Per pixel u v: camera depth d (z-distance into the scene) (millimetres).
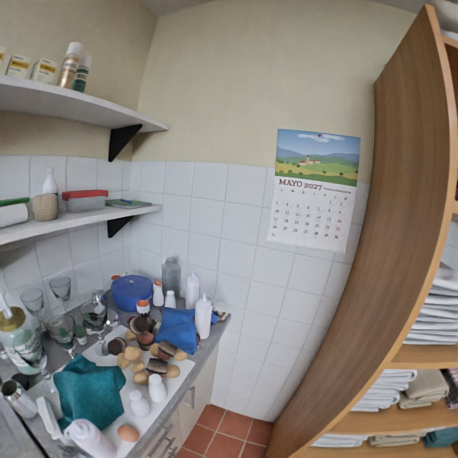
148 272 1004
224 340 915
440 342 258
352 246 624
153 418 351
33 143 435
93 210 606
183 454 689
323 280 687
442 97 151
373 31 380
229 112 692
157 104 794
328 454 428
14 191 412
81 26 378
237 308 848
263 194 713
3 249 396
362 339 393
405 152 321
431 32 106
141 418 342
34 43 266
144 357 553
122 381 427
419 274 241
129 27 572
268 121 649
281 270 742
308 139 609
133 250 1015
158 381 398
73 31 364
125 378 443
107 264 878
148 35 694
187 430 705
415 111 251
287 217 695
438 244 202
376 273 425
